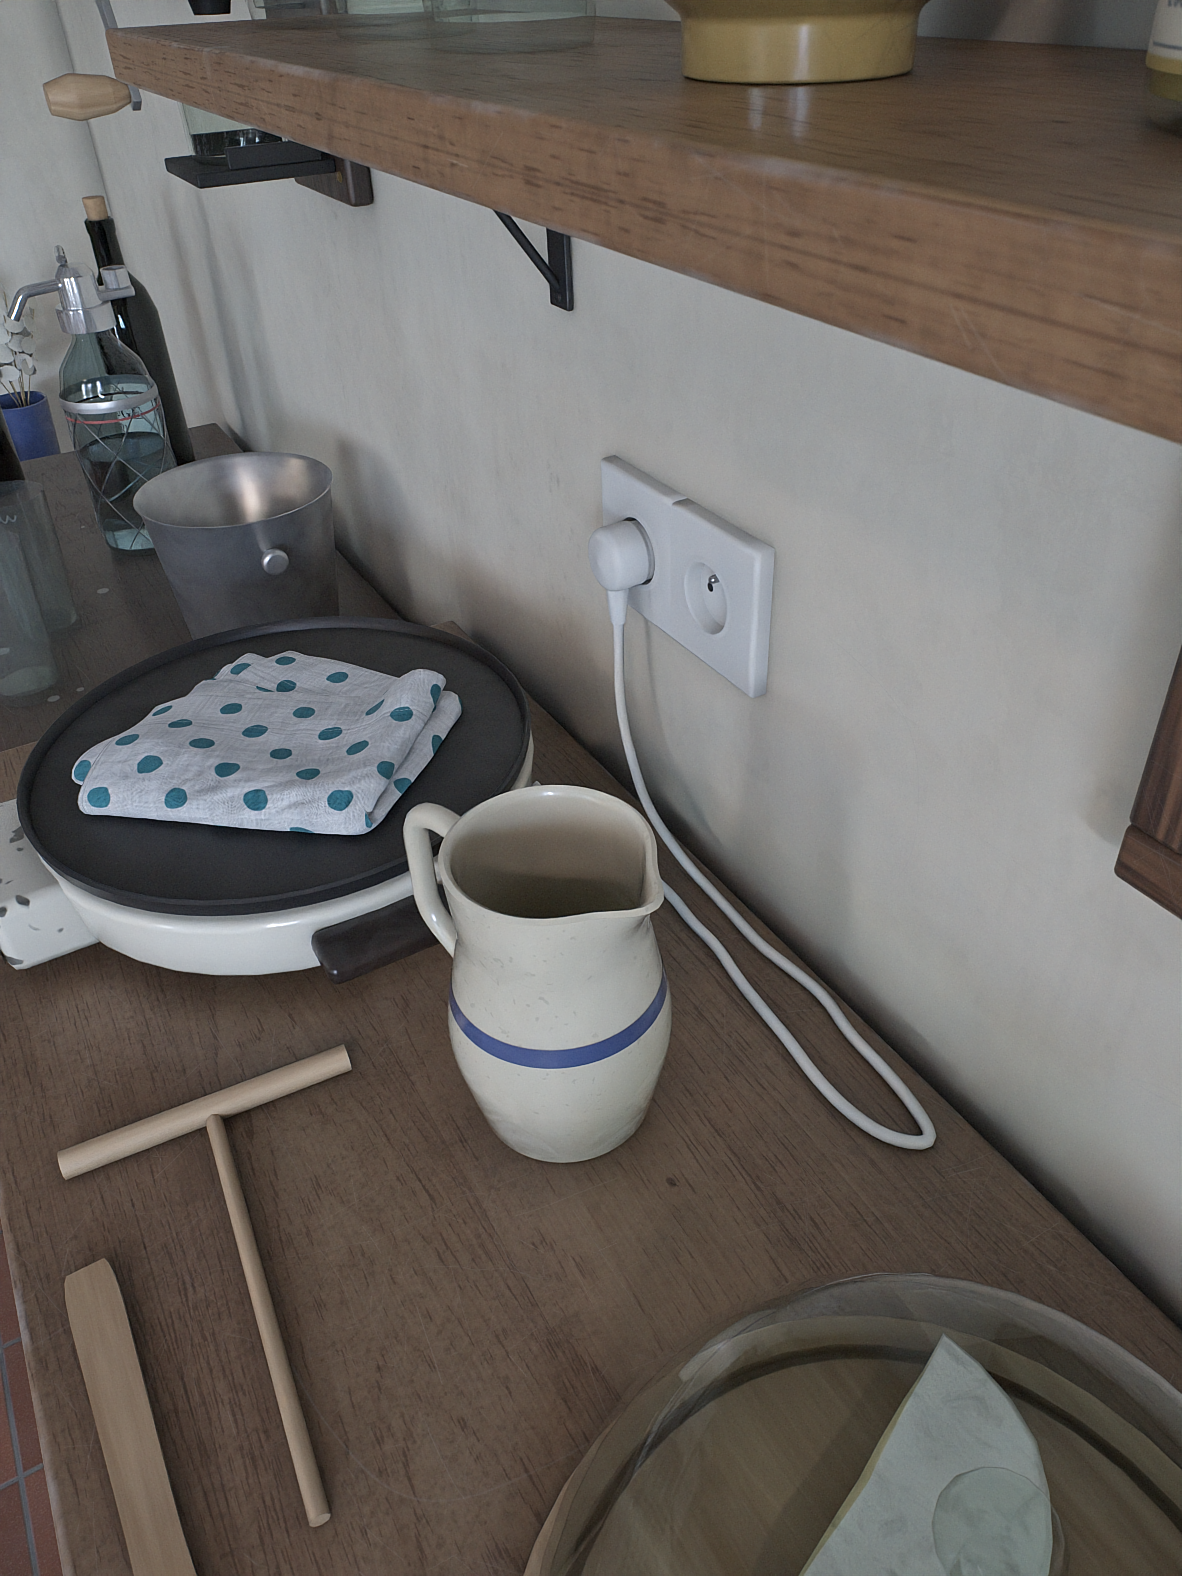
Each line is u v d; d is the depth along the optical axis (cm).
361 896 60.9
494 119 26.8
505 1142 55.0
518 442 79.0
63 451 200.7
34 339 189.9
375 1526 42.3
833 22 27.2
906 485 47.4
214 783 64.2
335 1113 57.3
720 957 64.5
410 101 30.4
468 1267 50.4
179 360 176.5
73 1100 58.4
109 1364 46.8
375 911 61.2
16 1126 57.2
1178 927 42.6
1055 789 45.7
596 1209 52.5
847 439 49.6
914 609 49.5
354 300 98.6
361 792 63.0
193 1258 51.1
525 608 87.7
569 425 71.6
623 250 24.0
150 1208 53.2
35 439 173.5
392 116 31.7
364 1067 59.6
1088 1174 51.7
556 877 54.7
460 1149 55.3
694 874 69.9
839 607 54.0
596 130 23.5
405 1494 43.1
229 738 68.3
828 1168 53.9
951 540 46.2
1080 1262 49.7
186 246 147.2
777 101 25.5
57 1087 59.1
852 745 56.6
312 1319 48.7
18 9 167.7
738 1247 50.8
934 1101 56.8
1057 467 40.5
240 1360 47.4
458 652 79.6
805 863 64.2
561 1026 48.2
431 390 89.9
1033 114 22.6
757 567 57.1
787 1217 51.9
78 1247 51.7
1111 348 14.8
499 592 91.3
